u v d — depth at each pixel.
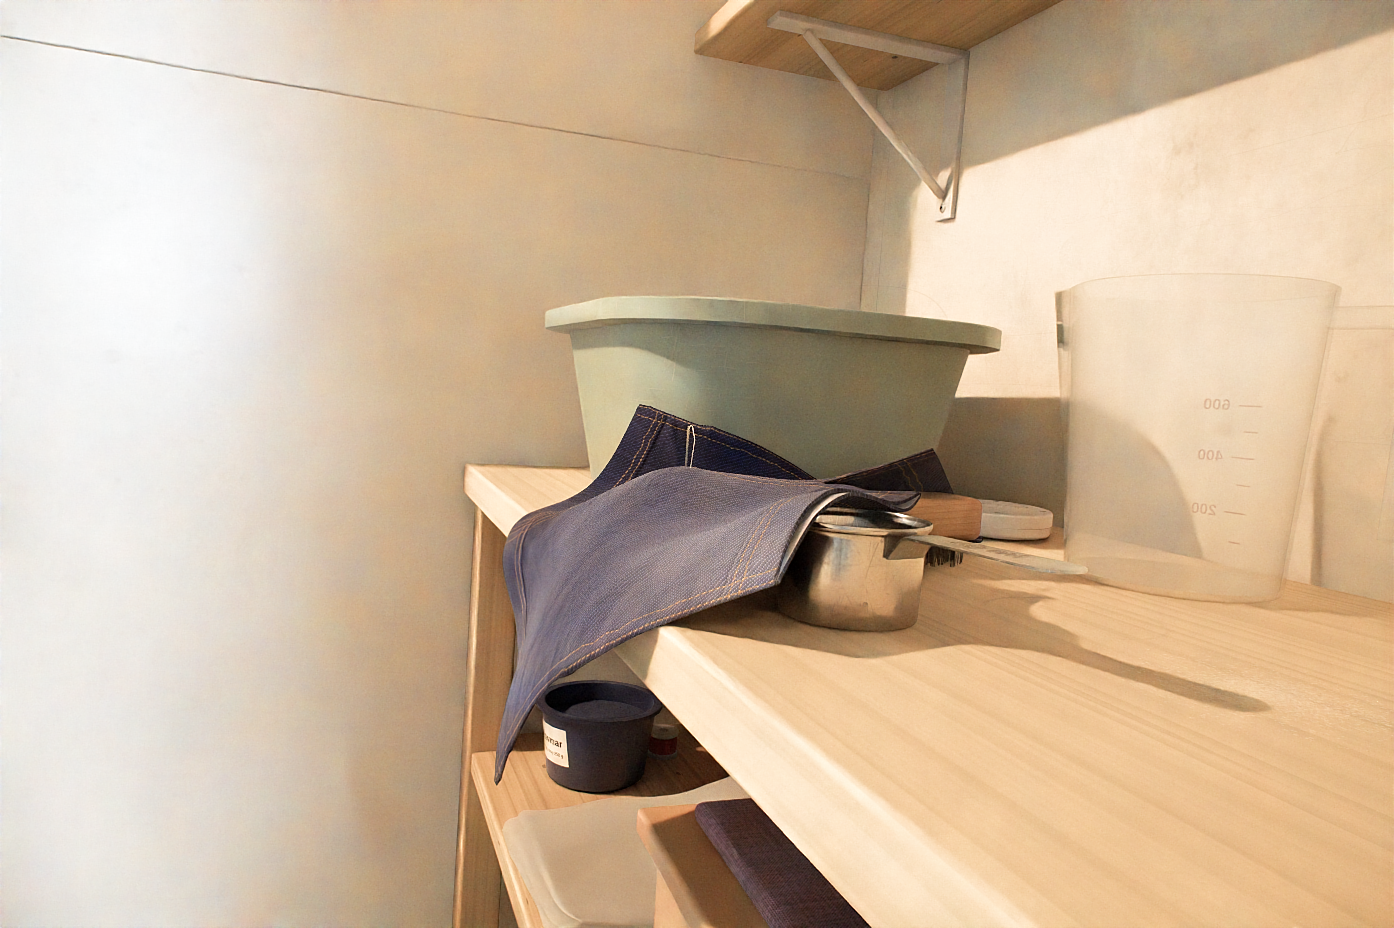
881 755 0.213
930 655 0.300
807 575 0.328
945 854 0.169
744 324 0.537
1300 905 0.161
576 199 0.868
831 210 0.956
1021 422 0.740
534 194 0.855
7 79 0.717
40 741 0.764
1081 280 0.686
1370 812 0.202
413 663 0.856
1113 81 0.666
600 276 0.882
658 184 0.893
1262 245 0.554
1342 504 0.505
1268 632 0.369
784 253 0.943
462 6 0.820
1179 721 0.252
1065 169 0.706
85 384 0.751
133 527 0.771
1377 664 0.331
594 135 0.869
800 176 0.941
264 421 0.796
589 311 0.609
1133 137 0.647
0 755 0.756
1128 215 0.648
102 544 0.765
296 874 0.839
